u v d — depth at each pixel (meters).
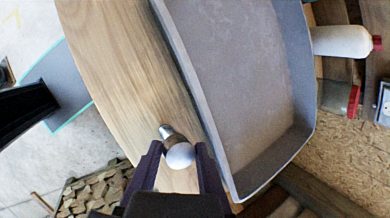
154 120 0.191
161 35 0.169
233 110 0.219
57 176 0.966
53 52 0.598
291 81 0.246
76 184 0.905
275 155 0.243
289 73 0.241
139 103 0.181
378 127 0.193
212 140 0.152
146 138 0.194
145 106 0.184
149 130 0.192
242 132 0.236
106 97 0.168
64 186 0.911
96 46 0.151
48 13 0.694
